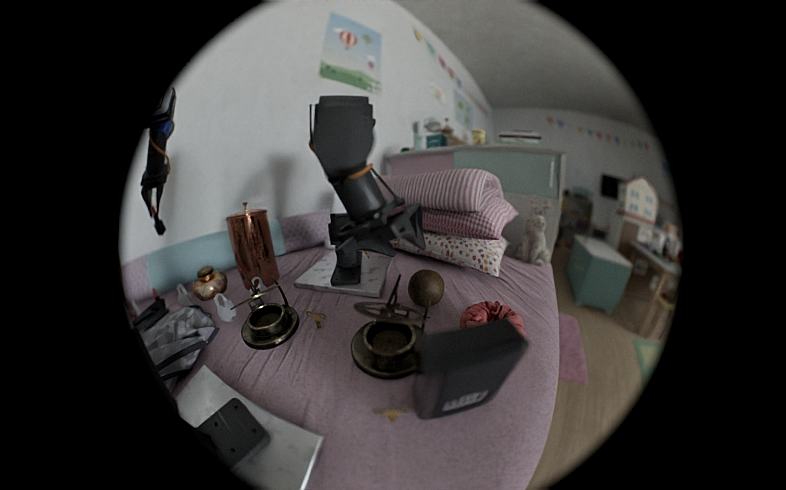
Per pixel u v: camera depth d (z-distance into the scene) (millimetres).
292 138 621
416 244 267
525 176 572
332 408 145
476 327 134
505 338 118
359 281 396
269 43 311
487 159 655
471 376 105
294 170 676
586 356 548
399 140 1123
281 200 667
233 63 253
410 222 261
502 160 615
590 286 888
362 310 207
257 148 519
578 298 969
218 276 316
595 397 305
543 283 393
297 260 552
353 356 215
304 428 113
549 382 148
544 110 2103
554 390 137
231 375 142
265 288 323
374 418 140
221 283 316
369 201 216
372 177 222
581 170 2029
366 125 137
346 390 172
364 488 60
